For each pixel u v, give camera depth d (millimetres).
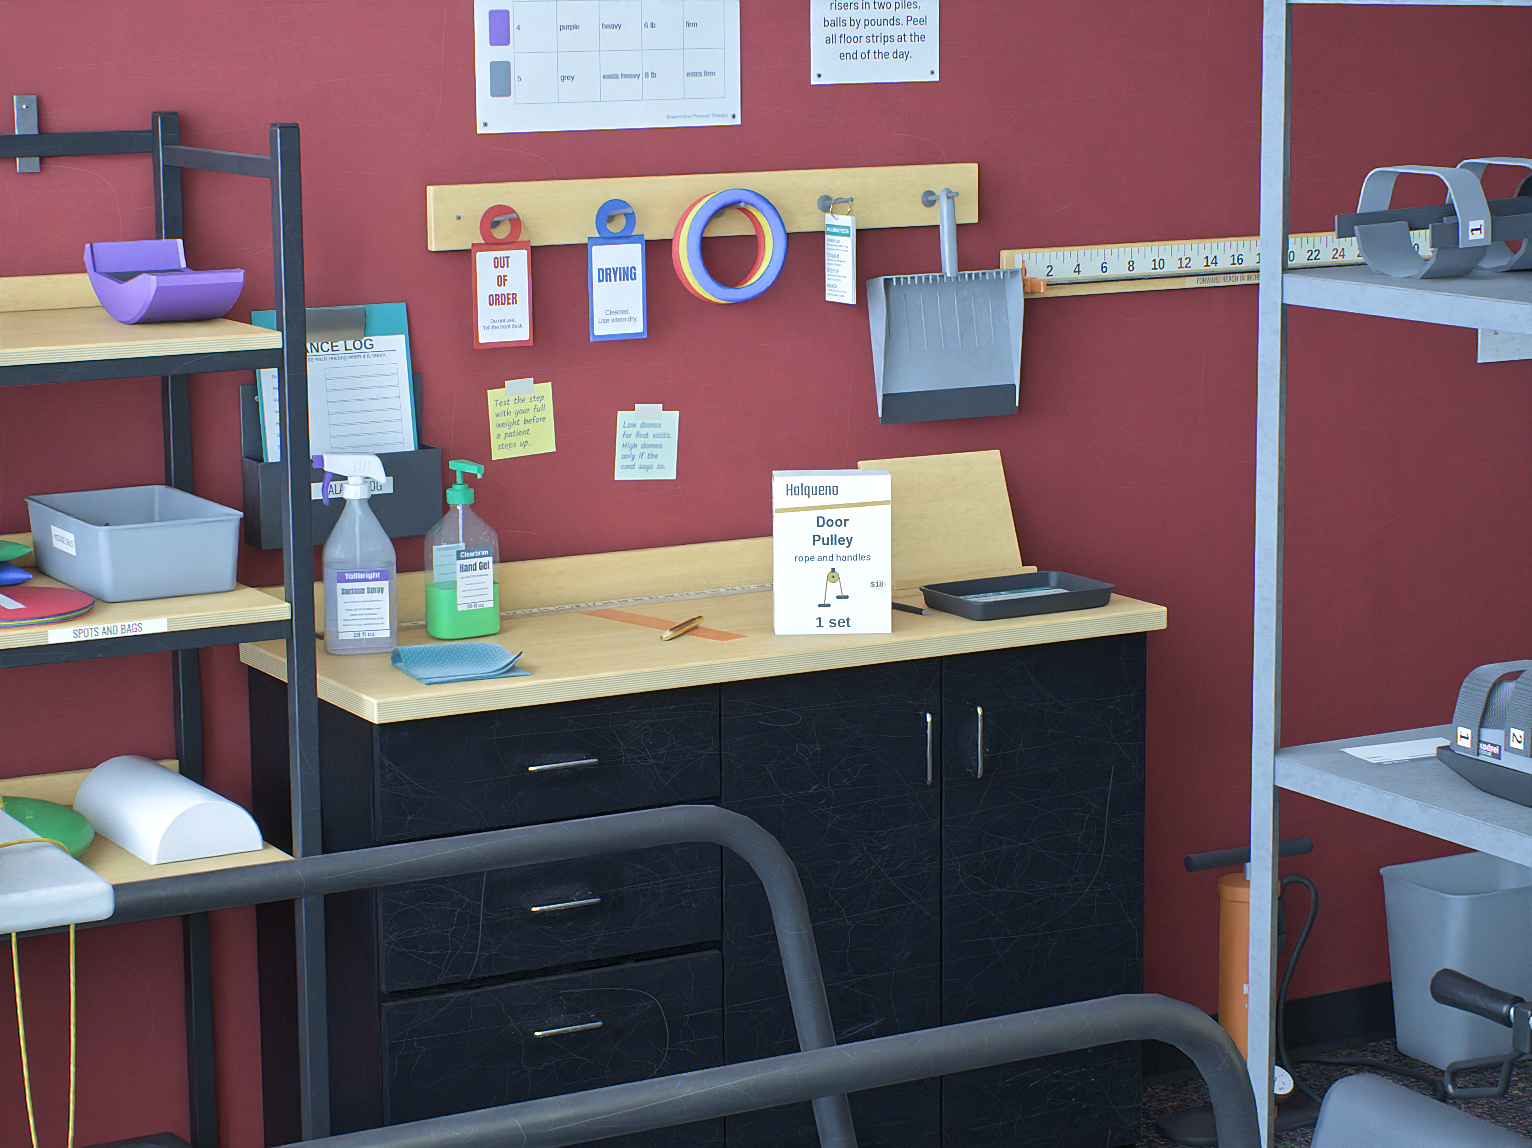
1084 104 5443
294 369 4369
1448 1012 5798
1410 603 5906
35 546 4641
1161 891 5738
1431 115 5777
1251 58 5584
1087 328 5506
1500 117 5849
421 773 4546
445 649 4670
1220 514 5685
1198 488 5656
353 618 4743
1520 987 5839
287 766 4791
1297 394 5726
